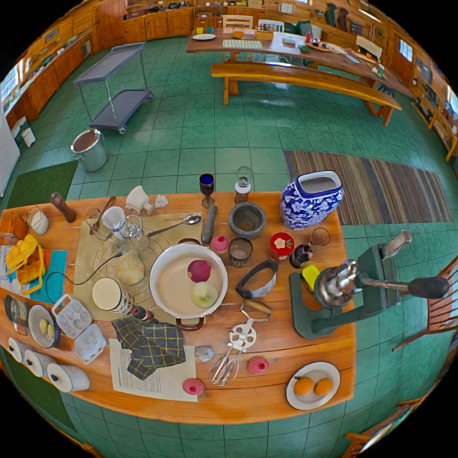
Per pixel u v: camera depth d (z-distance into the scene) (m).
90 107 2.702
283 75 2.233
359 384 1.331
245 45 2.003
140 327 0.695
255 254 0.878
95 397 0.598
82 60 3.619
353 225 1.954
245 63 2.531
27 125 2.603
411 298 1.633
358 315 0.472
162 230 0.903
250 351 0.728
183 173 2.148
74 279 0.811
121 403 0.606
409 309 1.587
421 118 3.099
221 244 0.827
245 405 0.635
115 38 3.819
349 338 0.734
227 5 3.174
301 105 2.667
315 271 0.800
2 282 0.753
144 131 2.403
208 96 2.683
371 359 1.426
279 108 2.607
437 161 2.519
